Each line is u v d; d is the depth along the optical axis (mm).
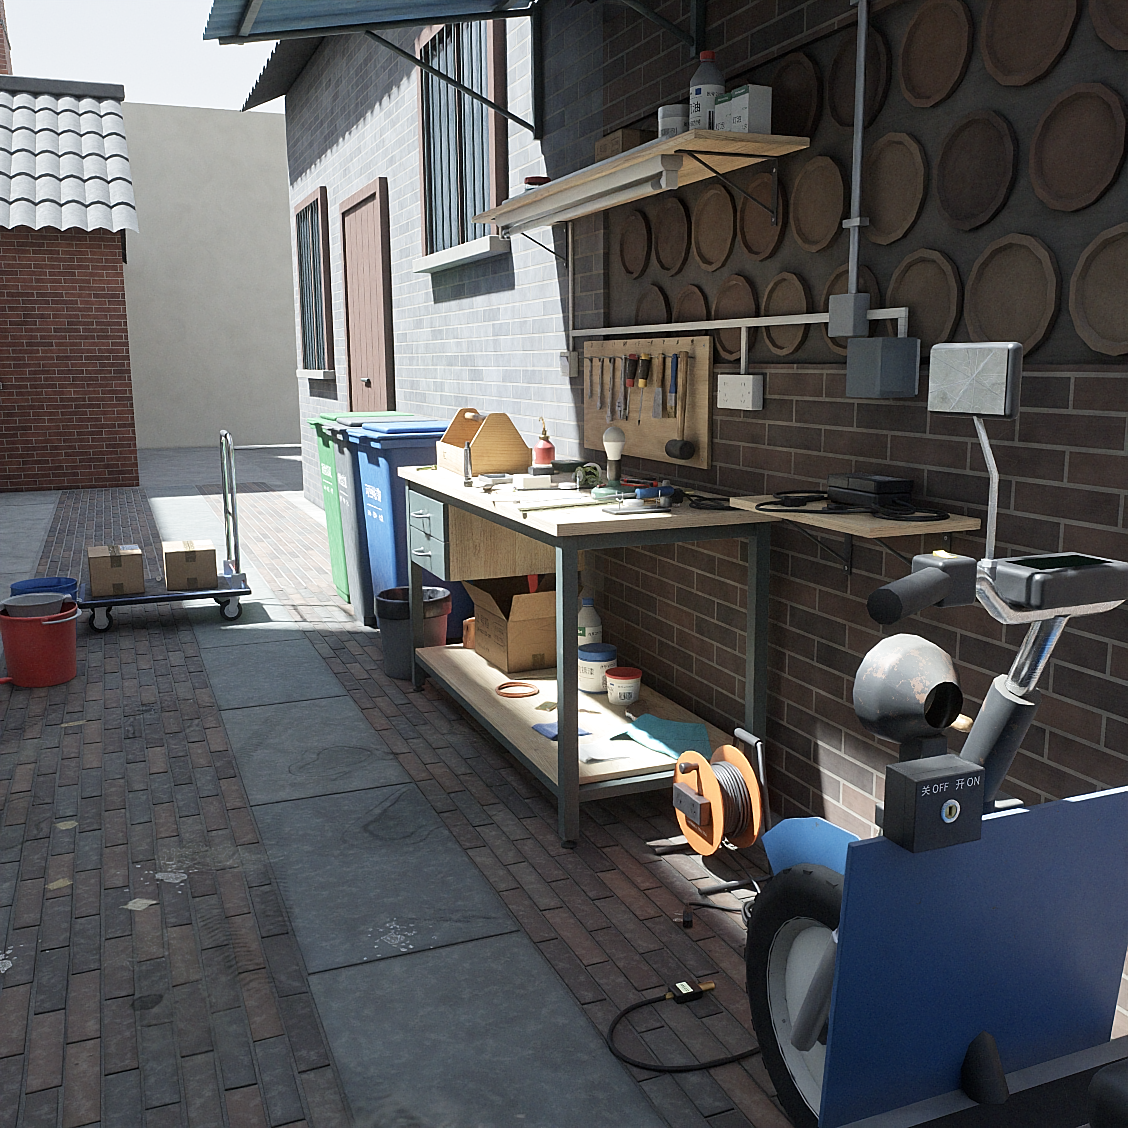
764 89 2570
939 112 2185
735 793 2509
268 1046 1931
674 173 2649
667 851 2668
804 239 2606
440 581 4470
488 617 3745
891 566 2392
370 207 6481
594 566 3889
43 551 7038
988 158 2070
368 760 3309
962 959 1282
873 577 2452
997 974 1312
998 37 2025
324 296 7905
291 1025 1991
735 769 2544
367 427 4528
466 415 3903
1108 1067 795
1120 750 1872
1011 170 2010
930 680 1346
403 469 3820
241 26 3520
